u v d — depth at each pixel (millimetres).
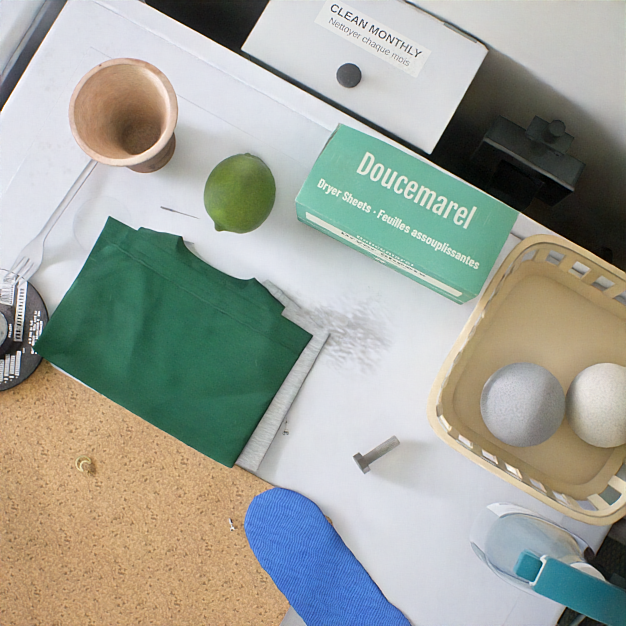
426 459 1024
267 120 1044
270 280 1034
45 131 1043
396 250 925
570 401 976
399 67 1059
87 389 1024
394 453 1025
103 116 964
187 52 1045
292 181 1039
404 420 1026
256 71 1039
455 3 1013
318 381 1029
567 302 1029
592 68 981
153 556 1015
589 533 1021
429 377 1029
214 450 1013
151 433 1021
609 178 1254
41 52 1049
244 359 1021
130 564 1014
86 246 1036
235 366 1021
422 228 926
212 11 1497
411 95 1058
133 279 1025
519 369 968
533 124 1187
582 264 1029
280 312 1024
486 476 1023
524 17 957
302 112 1038
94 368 1019
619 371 966
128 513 1017
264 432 1021
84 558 1015
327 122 1037
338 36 1062
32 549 1015
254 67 1040
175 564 1014
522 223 1031
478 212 927
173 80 1046
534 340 1027
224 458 1012
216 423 1018
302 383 1027
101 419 1022
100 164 1041
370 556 1019
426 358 1030
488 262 924
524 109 1191
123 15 1044
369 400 1027
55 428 1022
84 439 1021
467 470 1024
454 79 1059
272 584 1013
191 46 1041
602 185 1294
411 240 925
